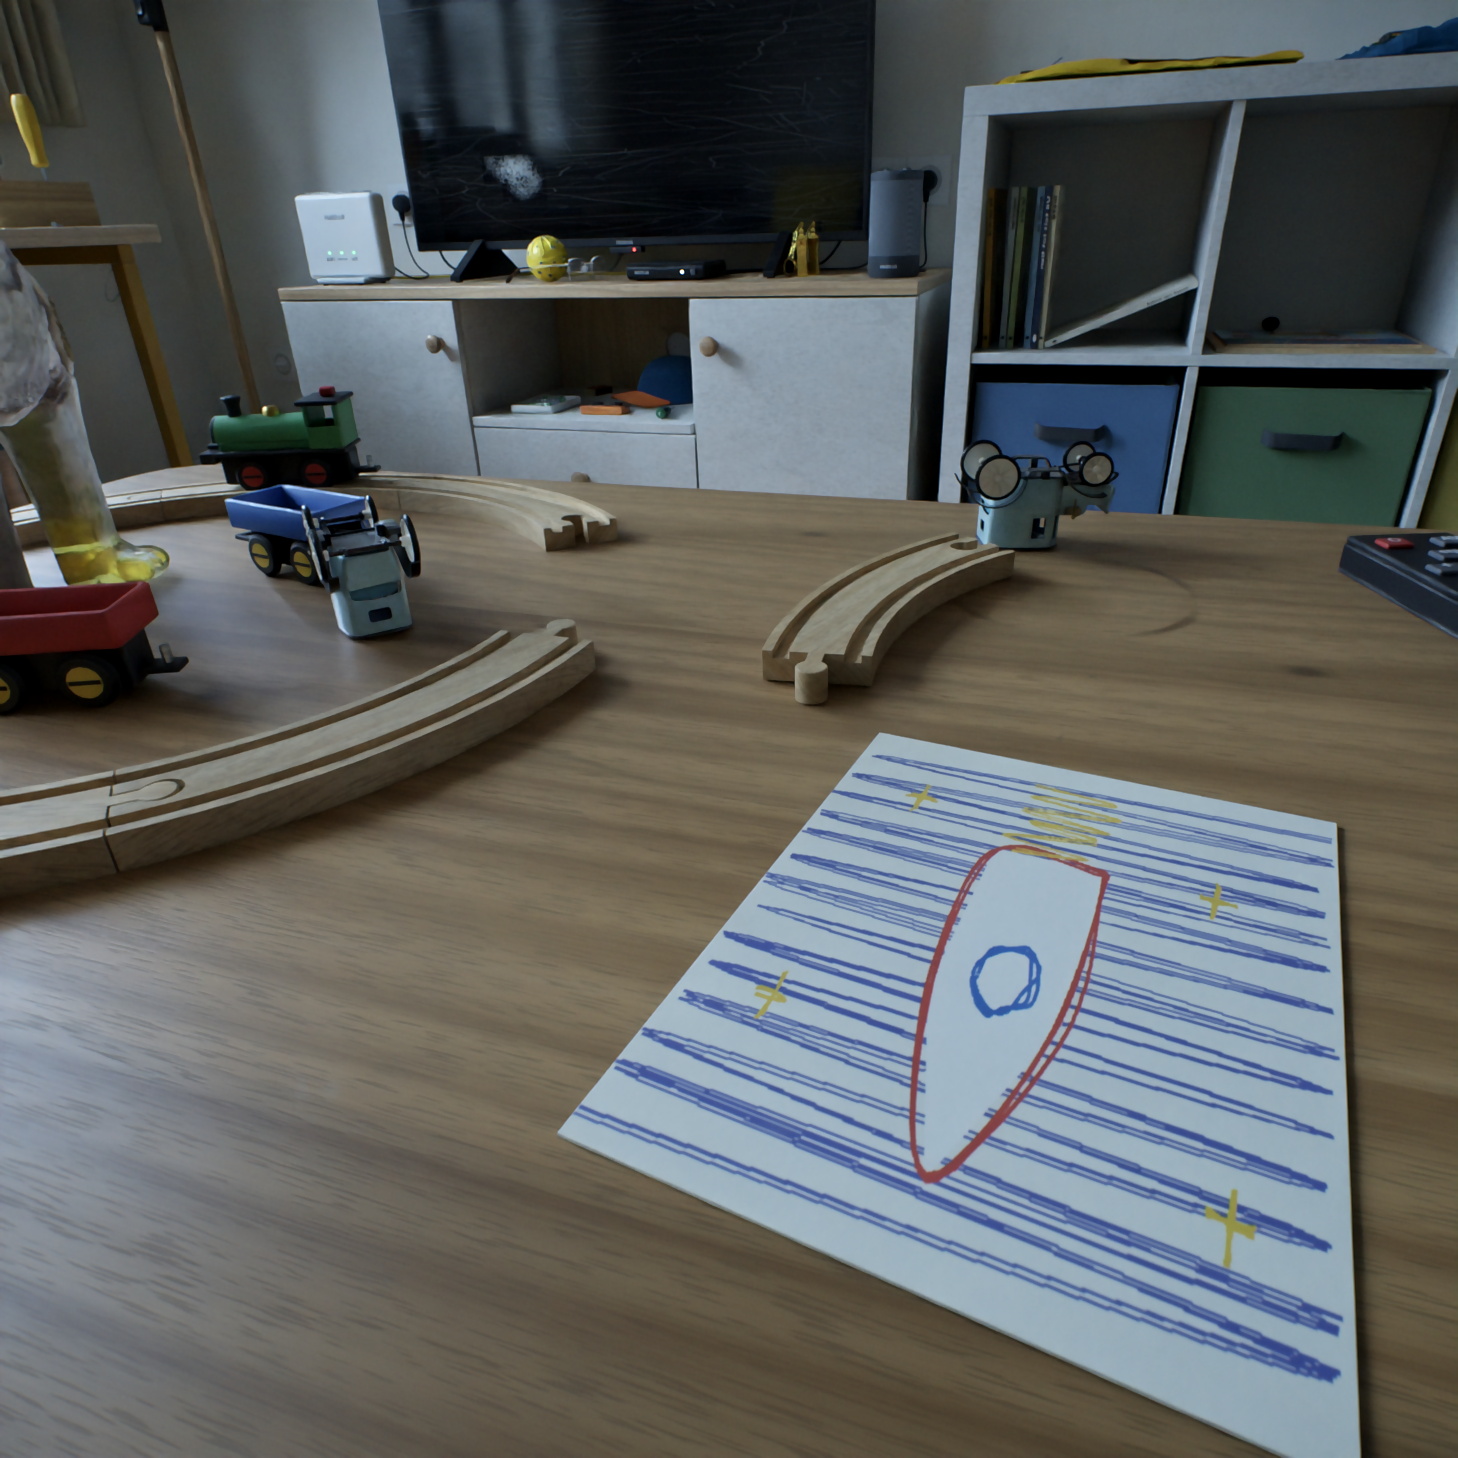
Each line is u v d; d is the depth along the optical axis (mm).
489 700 327
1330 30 1594
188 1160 182
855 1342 149
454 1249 165
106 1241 168
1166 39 1667
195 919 247
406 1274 161
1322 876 246
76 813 271
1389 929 229
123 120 2313
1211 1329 148
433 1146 184
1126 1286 155
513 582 470
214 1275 162
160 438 2510
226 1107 193
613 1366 147
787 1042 202
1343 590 426
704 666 375
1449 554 406
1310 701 334
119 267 1723
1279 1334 147
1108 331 1840
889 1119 184
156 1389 146
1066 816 274
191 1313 157
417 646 402
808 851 262
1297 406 1525
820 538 518
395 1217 171
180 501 590
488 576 479
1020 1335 148
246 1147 185
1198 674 355
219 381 2630
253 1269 163
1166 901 239
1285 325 1793
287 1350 151
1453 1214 165
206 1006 219
